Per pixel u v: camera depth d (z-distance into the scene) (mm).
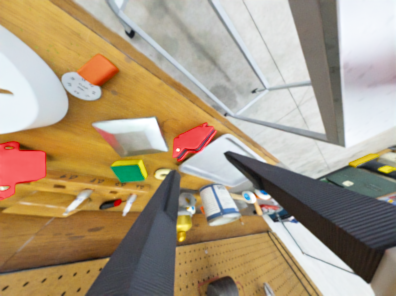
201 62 780
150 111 162
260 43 768
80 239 267
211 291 278
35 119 115
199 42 707
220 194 309
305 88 1074
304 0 118
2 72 88
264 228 776
